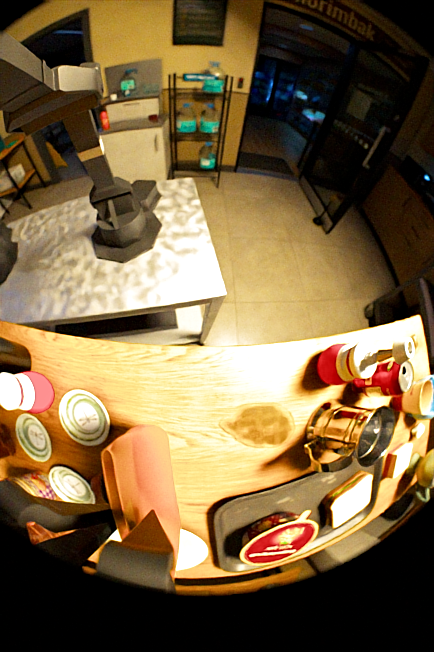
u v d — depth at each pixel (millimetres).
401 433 176
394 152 1337
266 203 1886
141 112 1297
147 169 1658
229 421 236
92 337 902
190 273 458
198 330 1020
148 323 920
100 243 476
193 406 245
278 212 1833
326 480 160
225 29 624
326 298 1397
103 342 280
